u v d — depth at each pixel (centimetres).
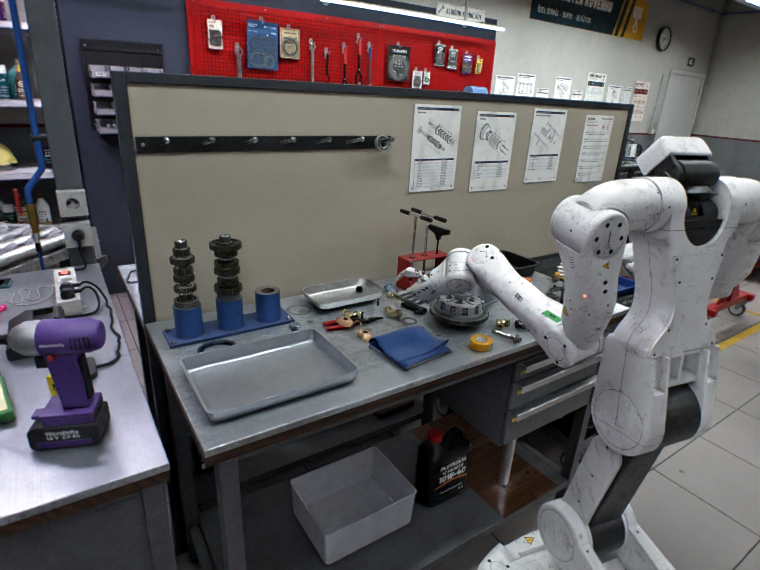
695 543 183.2
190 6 335.5
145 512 89.8
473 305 139.7
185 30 341.2
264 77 378.5
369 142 156.9
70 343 81.5
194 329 126.2
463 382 163.3
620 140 233.3
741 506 201.6
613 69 613.9
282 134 140.7
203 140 128.8
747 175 720.9
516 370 142.6
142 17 324.6
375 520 153.6
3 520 73.1
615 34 593.9
